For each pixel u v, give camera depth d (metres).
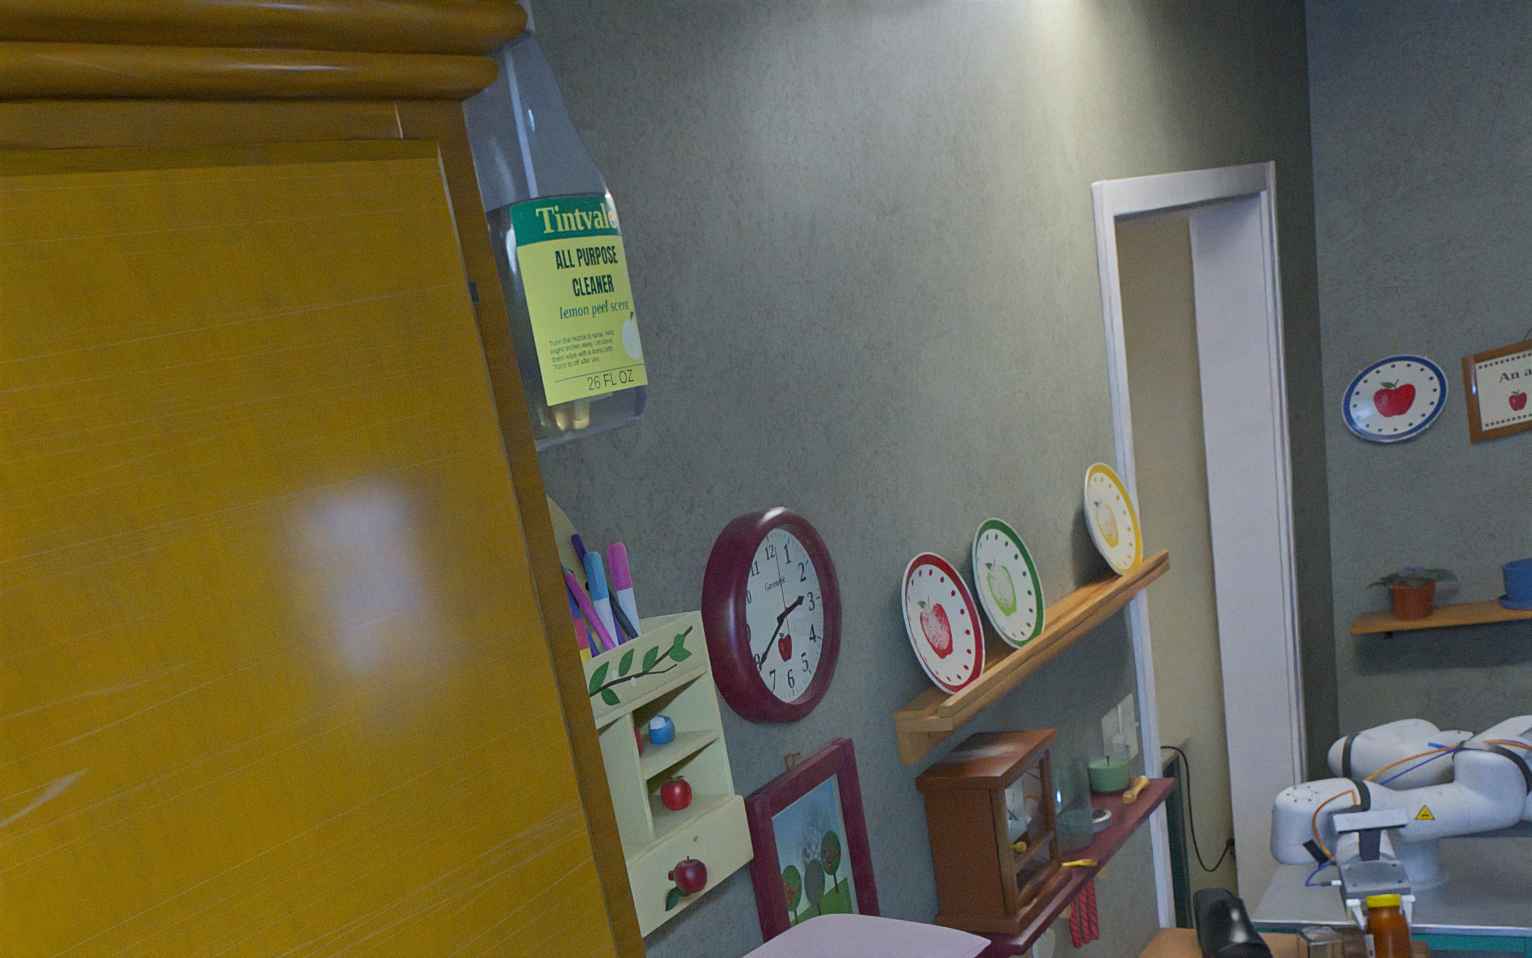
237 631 0.558
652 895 1.141
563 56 1.191
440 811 0.648
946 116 1.730
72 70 0.502
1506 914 2.233
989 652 1.851
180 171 0.531
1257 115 2.716
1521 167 2.803
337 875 0.603
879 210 1.612
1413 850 2.384
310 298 0.580
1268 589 3.002
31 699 0.493
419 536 0.632
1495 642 3.136
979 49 1.791
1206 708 3.495
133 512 0.521
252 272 0.557
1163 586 3.455
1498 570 3.082
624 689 1.121
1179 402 3.273
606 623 1.197
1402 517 3.168
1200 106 2.458
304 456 0.581
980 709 1.832
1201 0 2.439
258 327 0.560
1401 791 2.085
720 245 1.376
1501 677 3.154
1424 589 3.094
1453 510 3.097
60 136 0.515
